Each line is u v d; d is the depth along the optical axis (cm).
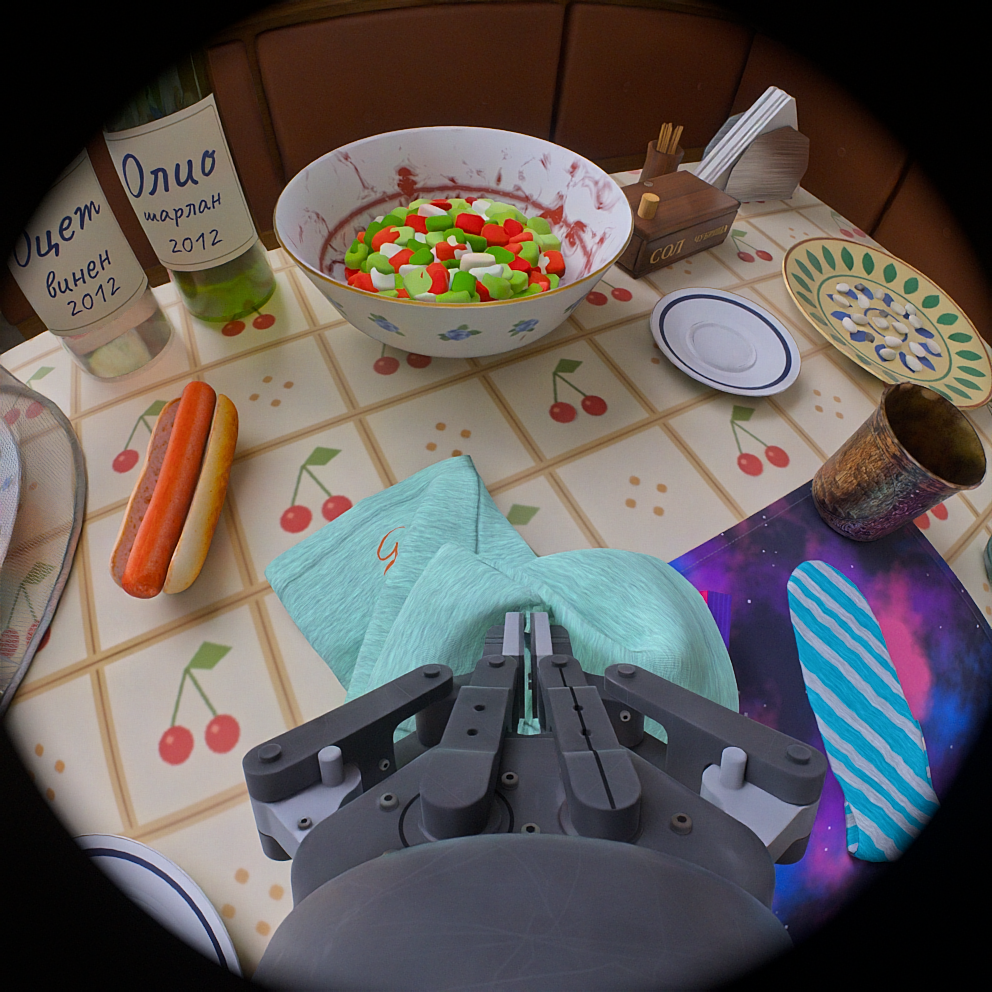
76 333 26.1
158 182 24.1
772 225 46.1
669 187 39.6
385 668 18.3
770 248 43.5
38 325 65.4
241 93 54.0
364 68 58.9
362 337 33.8
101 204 23.2
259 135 59.8
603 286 38.3
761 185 46.7
